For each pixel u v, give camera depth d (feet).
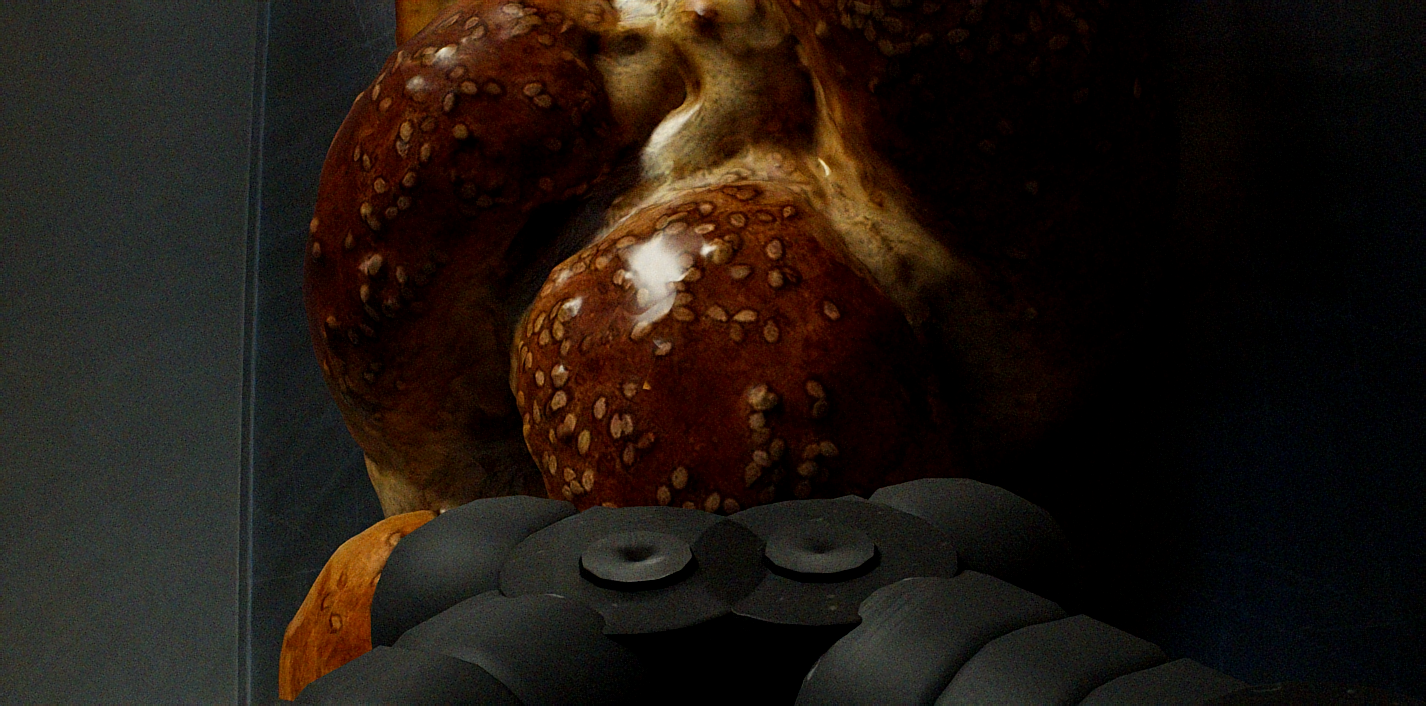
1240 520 0.813
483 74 0.743
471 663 0.283
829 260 0.714
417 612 0.332
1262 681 0.803
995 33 0.675
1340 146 0.804
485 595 0.313
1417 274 0.783
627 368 0.698
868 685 0.289
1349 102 0.803
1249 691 0.268
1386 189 0.792
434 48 0.754
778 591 0.308
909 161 0.711
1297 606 0.798
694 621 0.299
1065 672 0.275
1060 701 0.271
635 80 0.767
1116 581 0.840
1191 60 0.841
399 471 0.861
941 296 0.753
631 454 0.694
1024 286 0.735
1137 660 0.284
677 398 0.689
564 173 0.751
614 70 0.767
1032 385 0.767
